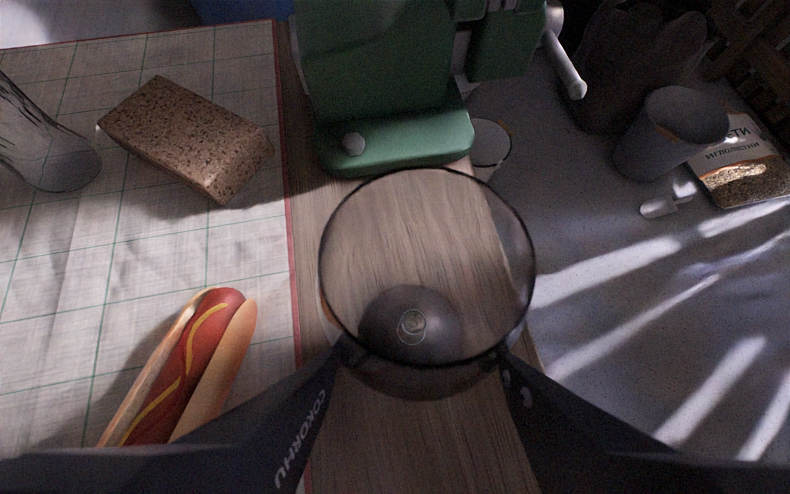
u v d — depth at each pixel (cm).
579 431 7.0
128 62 28.8
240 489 6.7
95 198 23.3
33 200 23.2
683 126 122.4
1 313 20.0
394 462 17.3
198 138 21.8
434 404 18.4
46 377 18.6
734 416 96.4
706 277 113.6
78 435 17.5
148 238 22.1
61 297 20.4
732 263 115.8
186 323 17.3
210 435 6.9
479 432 17.9
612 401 97.6
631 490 5.6
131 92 27.4
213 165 21.0
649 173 123.3
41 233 22.1
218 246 21.9
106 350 19.2
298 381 9.4
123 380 18.6
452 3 15.7
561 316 107.5
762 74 132.7
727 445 93.4
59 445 17.3
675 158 112.5
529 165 131.8
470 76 23.7
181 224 22.5
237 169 22.2
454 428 17.9
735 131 127.3
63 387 18.4
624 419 95.7
